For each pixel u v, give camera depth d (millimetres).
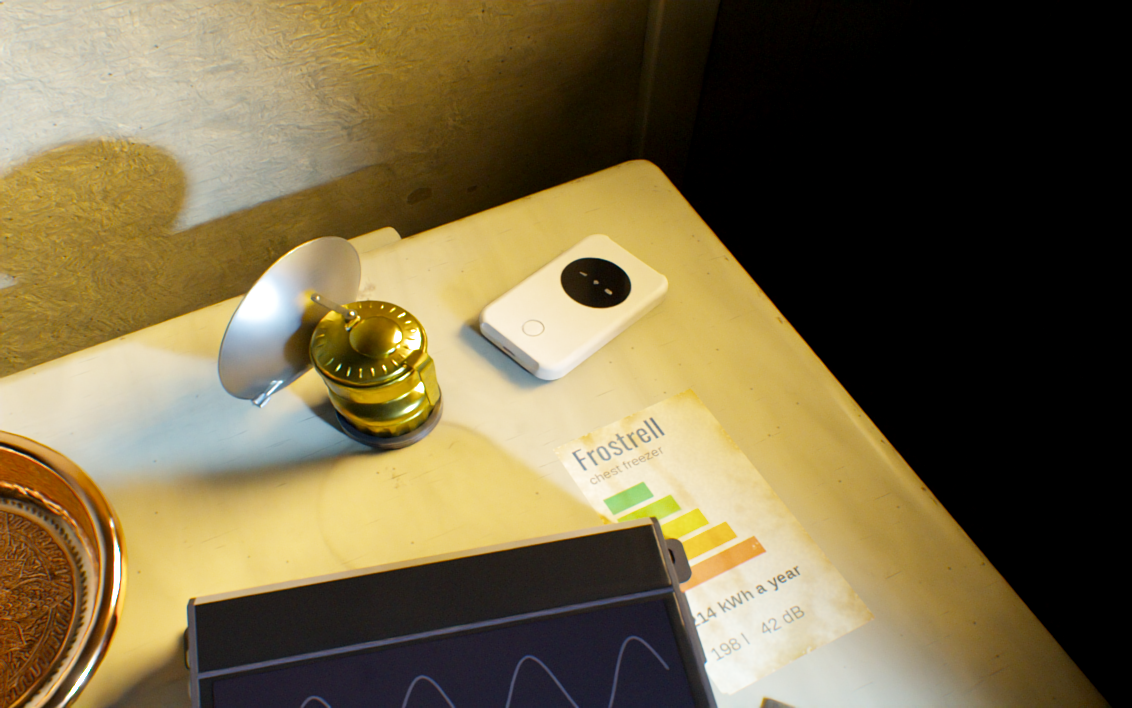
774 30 763
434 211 779
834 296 1322
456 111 689
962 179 1170
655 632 429
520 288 573
